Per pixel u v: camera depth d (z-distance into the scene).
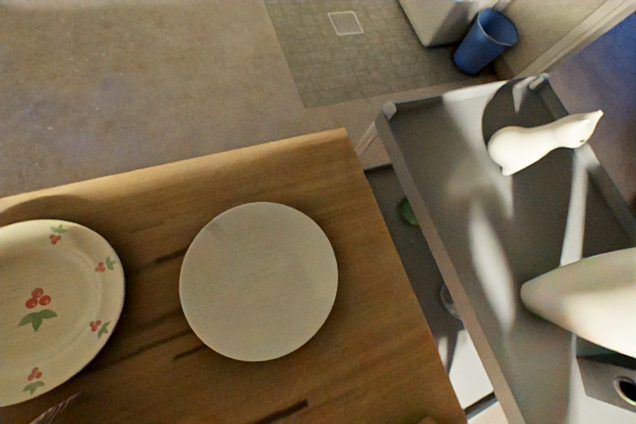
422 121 0.518
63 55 1.304
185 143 1.292
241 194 0.354
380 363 0.326
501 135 0.480
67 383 0.264
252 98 1.440
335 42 1.678
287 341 0.297
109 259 0.286
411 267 0.796
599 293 0.313
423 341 0.344
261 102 1.443
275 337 0.299
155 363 0.282
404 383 0.324
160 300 0.300
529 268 0.466
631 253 0.308
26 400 0.238
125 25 1.421
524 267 0.465
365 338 0.331
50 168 1.142
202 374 0.287
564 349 0.433
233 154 0.369
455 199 0.479
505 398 0.388
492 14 1.667
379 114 0.489
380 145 1.512
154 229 0.321
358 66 1.656
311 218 0.363
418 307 0.356
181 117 1.328
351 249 0.361
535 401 0.399
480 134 0.538
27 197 0.305
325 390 0.305
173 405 0.275
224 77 1.445
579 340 0.443
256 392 0.292
